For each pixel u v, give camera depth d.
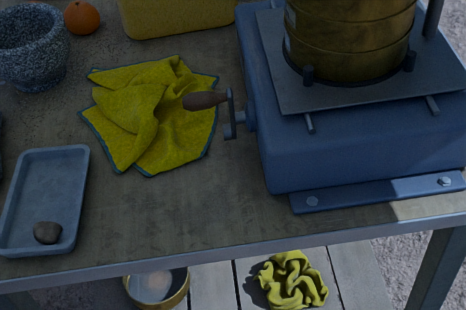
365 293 1.176
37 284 0.604
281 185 0.613
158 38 0.876
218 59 0.826
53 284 0.608
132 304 1.203
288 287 1.162
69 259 0.604
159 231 0.620
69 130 0.746
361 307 1.155
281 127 0.594
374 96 0.598
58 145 0.728
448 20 2.155
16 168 0.676
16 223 0.642
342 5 0.537
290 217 0.618
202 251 0.598
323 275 1.213
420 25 0.678
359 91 0.605
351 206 0.618
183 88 0.738
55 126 0.754
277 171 0.593
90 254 0.606
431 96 0.598
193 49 0.848
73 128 0.748
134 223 0.630
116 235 0.621
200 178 0.668
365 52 0.577
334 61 0.592
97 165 0.697
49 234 0.609
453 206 0.610
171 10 0.838
